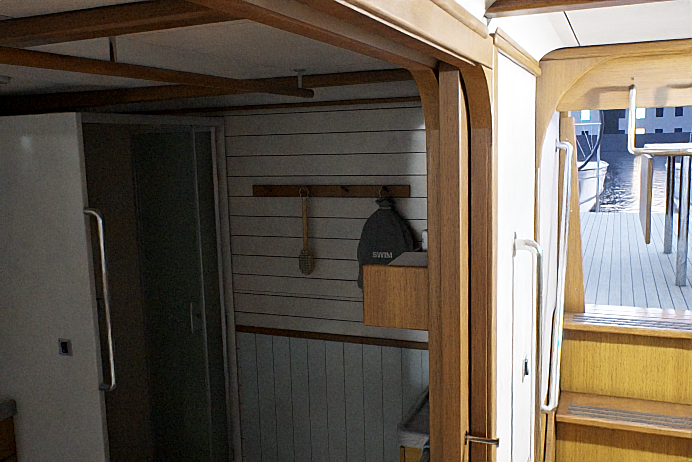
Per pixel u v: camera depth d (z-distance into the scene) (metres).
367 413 2.992
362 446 3.026
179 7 0.990
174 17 0.998
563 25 1.357
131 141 3.121
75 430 2.433
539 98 1.743
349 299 2.950
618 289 3.291
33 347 2.456
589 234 5.122
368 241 2.766
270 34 1.368
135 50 1.539
